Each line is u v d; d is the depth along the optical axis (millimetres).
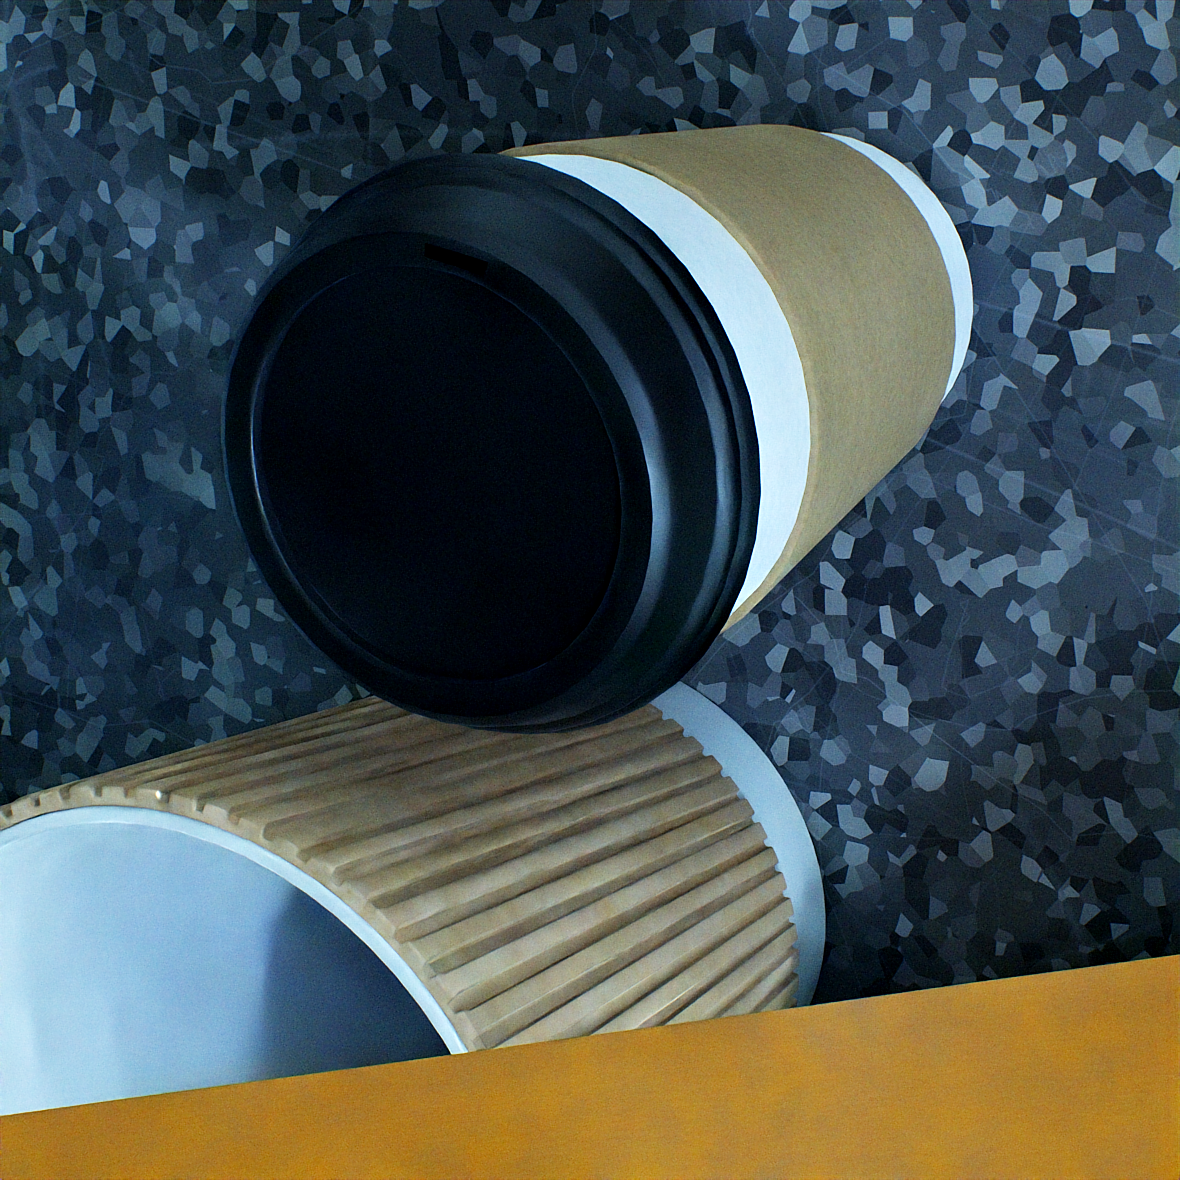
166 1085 478
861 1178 96
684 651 375
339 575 385
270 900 495
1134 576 452
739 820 467
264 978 495
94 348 527
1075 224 443
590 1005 410
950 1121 101
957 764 473
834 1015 119
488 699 378
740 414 365
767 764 486
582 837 432
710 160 400
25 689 553
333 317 374
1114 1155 95
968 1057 108
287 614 388
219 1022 487
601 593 368
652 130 469
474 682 379
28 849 425
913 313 420
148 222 515
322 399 378
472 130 483
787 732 485
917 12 445
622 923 428
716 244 380
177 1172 108
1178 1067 104
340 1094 117
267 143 501
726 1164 99
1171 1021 110
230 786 404
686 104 465
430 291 366
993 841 474
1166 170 434
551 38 473
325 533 384
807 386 385
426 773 424
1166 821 460
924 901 482
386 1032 511
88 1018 466
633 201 375
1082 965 472
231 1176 106
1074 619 458
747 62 459
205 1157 109
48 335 531
